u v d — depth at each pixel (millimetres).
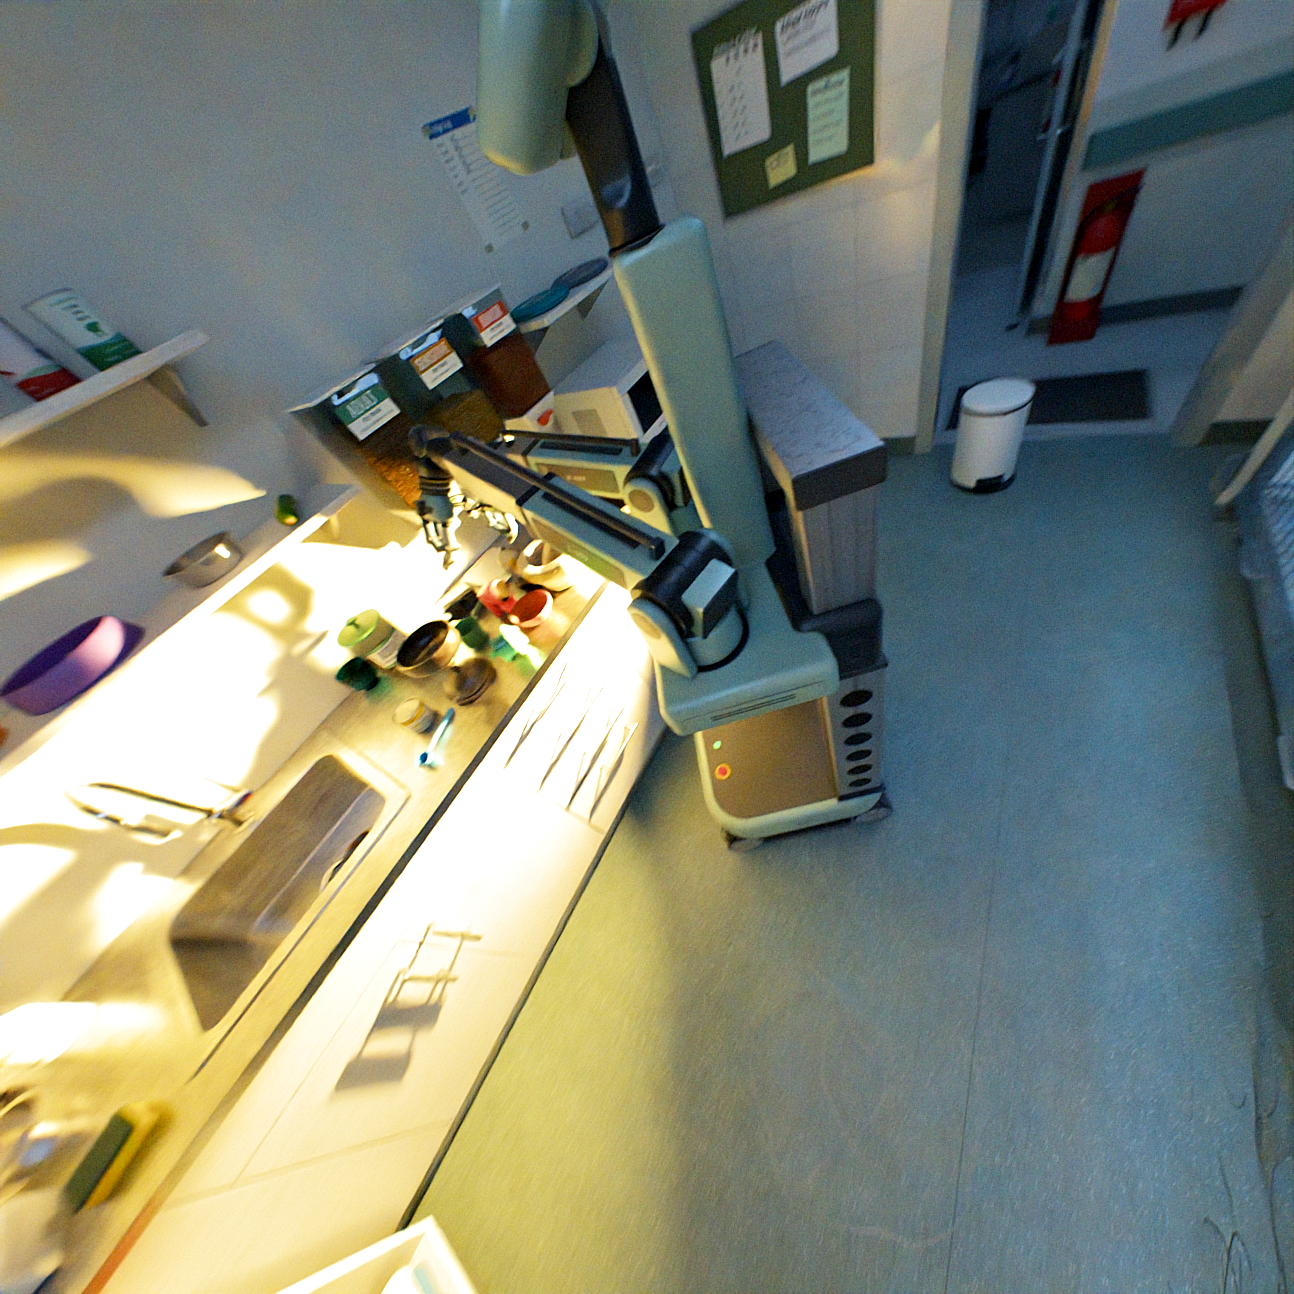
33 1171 730
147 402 907
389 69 1135
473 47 1285
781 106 1712
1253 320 1592
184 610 867
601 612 1326
